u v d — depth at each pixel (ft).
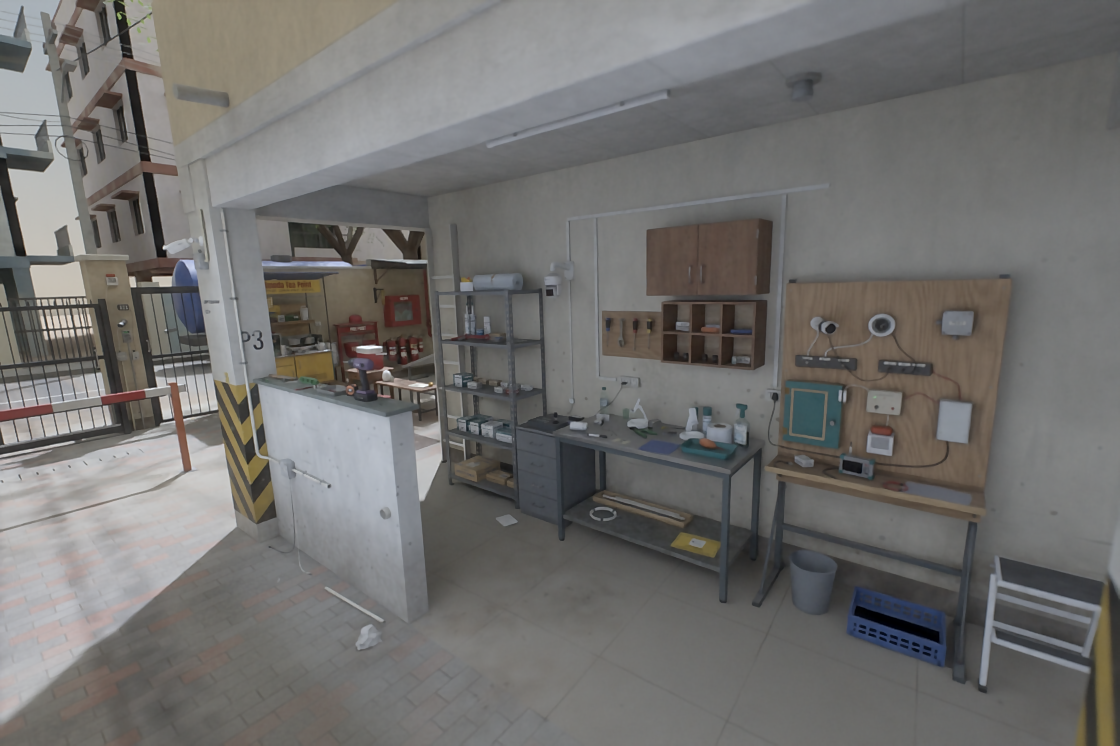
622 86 4.707
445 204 15.299
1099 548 7.409
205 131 9.959
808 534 9.684
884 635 8.282
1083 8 5.445
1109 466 7.207
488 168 12.119
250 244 11.284
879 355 8.412
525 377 14.328
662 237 10.085
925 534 8.769
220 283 10.896
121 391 21.477
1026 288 7.457
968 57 6.612
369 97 6.562
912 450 8.332
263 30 7.847
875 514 9.215
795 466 9.126
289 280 24.626
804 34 3.797
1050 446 7.568
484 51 5.199
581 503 12.159
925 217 8.070
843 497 9.513
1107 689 3.239
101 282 21.002
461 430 14.894
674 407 11.473
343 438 9.392
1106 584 3.470
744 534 10.466
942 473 8.123
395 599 9.118
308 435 10.348
